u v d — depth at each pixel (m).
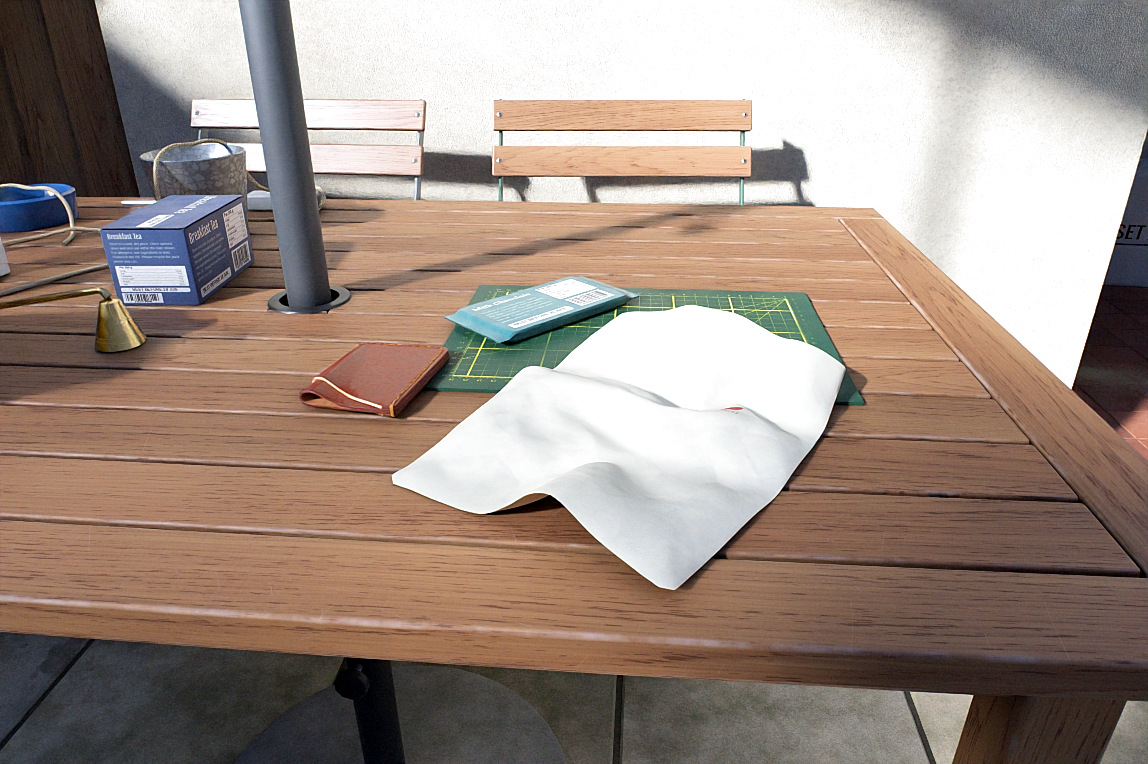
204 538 0.392
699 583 0.360
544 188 1.478
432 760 1.036
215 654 1.306
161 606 0.347
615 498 0.390
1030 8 1.278
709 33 1.338
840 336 0.627
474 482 0.434
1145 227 2.875
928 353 0.596
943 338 0.627
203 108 1.348
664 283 0.747
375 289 0.738
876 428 0.491
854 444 0.474
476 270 0.787
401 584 0.360
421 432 0.490
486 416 0.476
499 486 0.432
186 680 1.255
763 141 1.407
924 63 1.328
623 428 0.471
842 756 1.123
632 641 0.330
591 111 1.280
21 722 1.185
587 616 0.341
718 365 0.520
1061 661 0.316
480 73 1.398
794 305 0.684
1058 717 0.394
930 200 1.426
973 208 1.425
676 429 0.462
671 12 1.329
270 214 1.004
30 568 0.370
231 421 0.503
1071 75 1.315
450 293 0.724
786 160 1.418
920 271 0.777
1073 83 1.320
